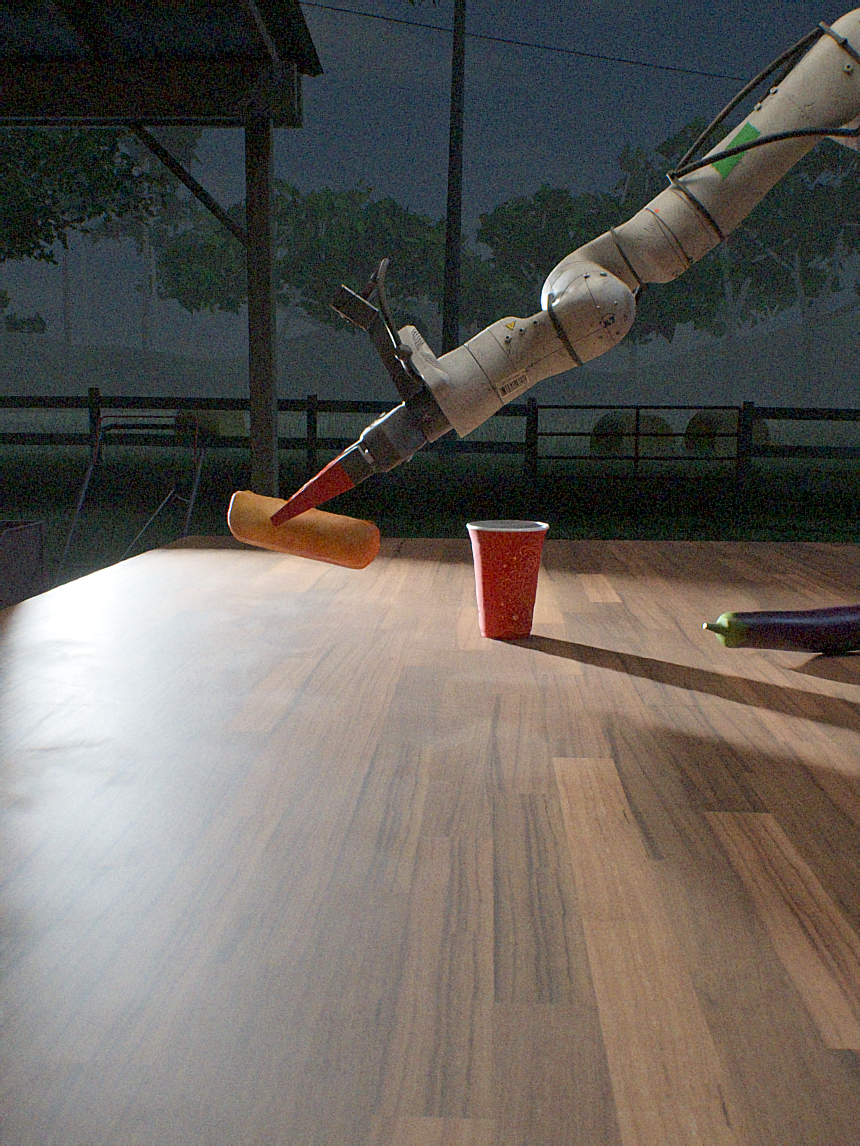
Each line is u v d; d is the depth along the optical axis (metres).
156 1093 0.353
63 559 3.859
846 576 1.497
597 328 1.006
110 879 0.513
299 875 0.519
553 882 0.512
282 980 0.423
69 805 0.610
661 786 0.646
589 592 1.350
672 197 1.004
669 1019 0.397
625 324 1.012
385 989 0.417
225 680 0.896
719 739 0.740
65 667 0.939
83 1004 0.405
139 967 0.432
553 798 0.624
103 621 1.146
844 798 0.628
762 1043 0.383
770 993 0.416
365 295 1.041
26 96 3.940
